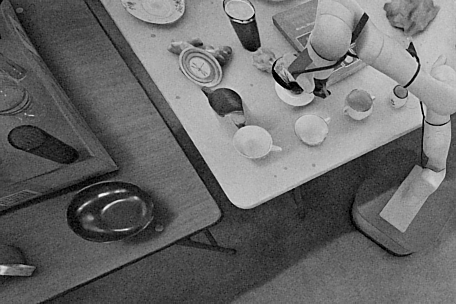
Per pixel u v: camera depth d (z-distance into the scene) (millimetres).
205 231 1184
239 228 1414
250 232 1425
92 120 707
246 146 782
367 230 1466
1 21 692
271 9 901
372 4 1017
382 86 961
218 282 1343
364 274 1544
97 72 731
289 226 1483
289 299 1414
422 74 623
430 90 653
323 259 1499
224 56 810
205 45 820
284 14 881
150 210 678
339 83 917
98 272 652
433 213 1406
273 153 812
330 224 1546
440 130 840
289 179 811
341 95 910
